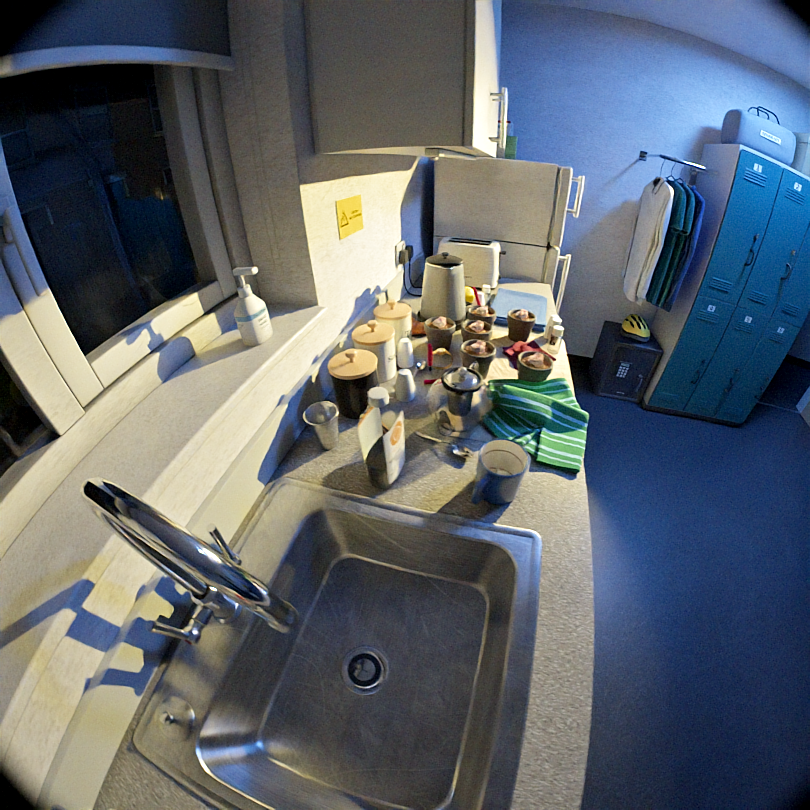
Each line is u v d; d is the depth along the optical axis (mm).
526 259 1413
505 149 1201
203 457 460
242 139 497
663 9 705
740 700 736
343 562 660
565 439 676
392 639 541
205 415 446
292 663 497
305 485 603
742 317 1466
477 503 546
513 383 798
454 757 381
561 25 1065
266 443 595
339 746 393
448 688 472
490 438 695
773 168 902
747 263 1272
